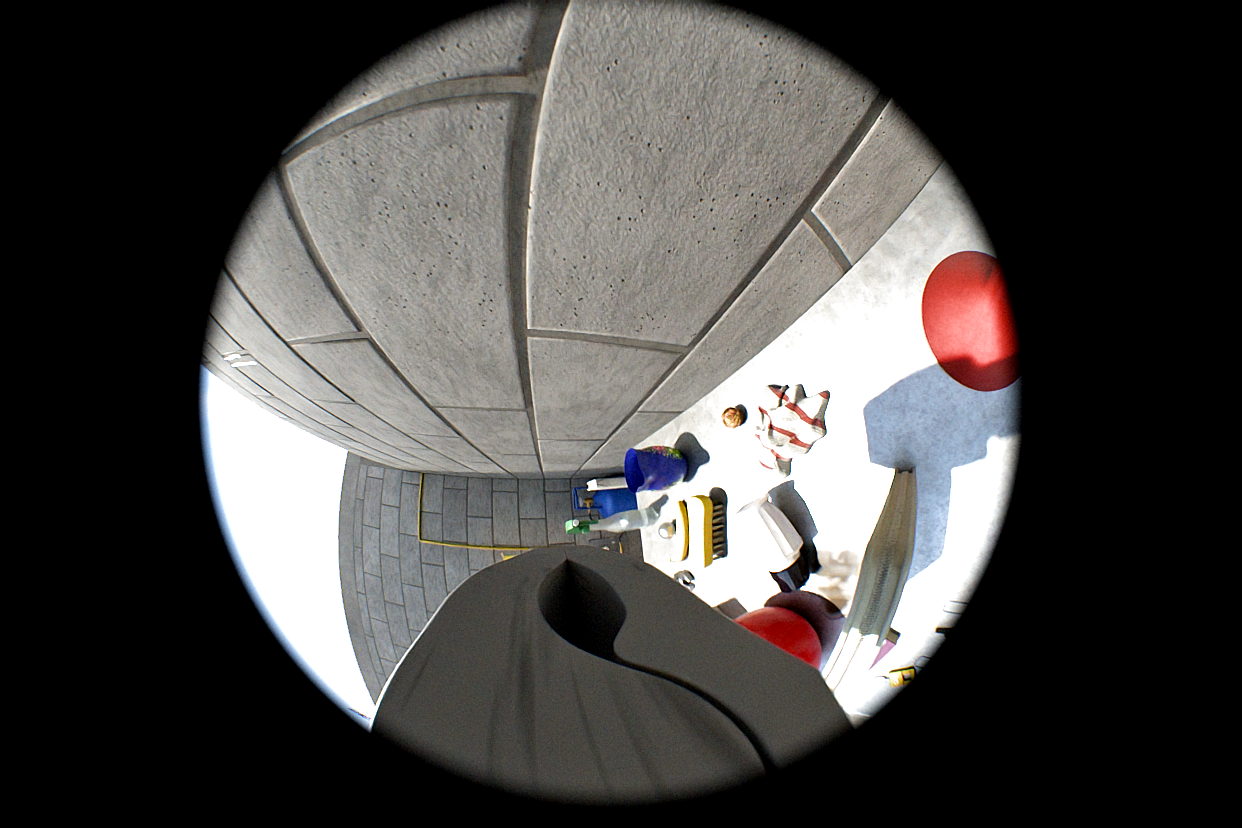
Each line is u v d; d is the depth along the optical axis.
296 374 0.131
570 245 0.128
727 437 0.330
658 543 0.510
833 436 0.160
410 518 1.026
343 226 0.050
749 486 0.272
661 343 0.244
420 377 0.232
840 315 0.147
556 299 0.171
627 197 0.099
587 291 0.168
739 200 0.095
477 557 1.086
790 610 0.134
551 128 0.056
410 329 0.159
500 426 0.433
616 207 0.105
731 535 0.287
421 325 0.159
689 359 0.277
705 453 0.381
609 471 1.325
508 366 0.246
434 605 0.786
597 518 1.471
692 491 0.406
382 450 0.600
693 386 0.351
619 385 0.323
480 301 0.156
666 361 0.276
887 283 0.086
